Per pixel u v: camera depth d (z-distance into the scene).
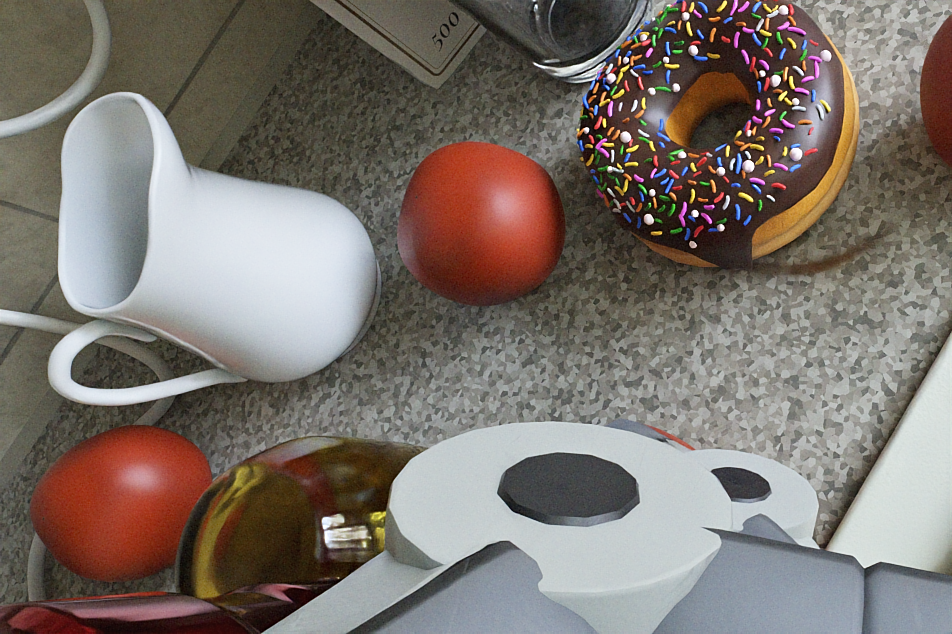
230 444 0.365
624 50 0.293
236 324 0.299
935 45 0.248
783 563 0.051
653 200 0.270
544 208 0.298
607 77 0.288
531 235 0.293
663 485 0.058
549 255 0.304
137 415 0.388
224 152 0.408
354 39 0.398
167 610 0.144
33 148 0.347
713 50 0.281
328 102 0.394
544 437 0.062
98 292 0.295
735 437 0.291
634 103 0.283
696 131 0.325
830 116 0.261
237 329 0.301
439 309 0.345
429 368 0.340
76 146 0.282
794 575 0.051
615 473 0.057
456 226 0.283
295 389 0.361
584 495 0.054
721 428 0.293
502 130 0.356
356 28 0.325
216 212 0.284
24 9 0.321
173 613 0.144
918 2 0.307
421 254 0.291
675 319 0.309
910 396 0.275
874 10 0.312
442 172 0.289
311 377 0.359
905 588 0.051
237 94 0.402
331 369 0.357
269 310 0.304
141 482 0.319
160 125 0.264
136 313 0.276
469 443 0.059
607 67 0.294
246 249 0.292
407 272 0.355
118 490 0.315
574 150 0.342
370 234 0.367
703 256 0.276
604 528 0.051
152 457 0.326
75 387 0.288
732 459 0.131
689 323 0.307
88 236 0.297
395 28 0.337
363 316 0.336
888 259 0.288
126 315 0.276
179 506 0.330
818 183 0.263
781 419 0.287
